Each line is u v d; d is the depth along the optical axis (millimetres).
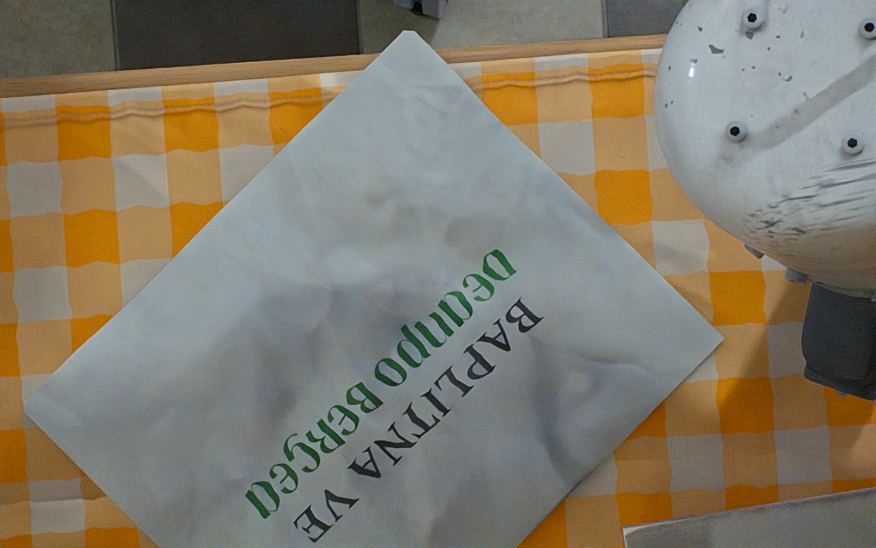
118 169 701
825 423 700
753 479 700
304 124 701
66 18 1582
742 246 700
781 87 427
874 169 420
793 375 701
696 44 436
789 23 428
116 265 701
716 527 693
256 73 702
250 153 701
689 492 701
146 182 701
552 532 701
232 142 701
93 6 1582
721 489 700
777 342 701
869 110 420
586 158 700
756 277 700
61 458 701
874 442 701
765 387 701
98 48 1582
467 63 701
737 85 431
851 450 700
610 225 700
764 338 701
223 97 701
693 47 436
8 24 1582
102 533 701
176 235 701
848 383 599
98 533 701
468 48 704
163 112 701
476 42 1582
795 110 426
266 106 701
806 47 426
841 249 433
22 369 701
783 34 428
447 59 702
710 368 701
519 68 701
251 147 701
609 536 701
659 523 693
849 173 421
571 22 1582
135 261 701
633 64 701
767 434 700
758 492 700
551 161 700
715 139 432
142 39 1582
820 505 693
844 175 422
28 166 701
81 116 701
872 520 693
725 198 433
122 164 701
